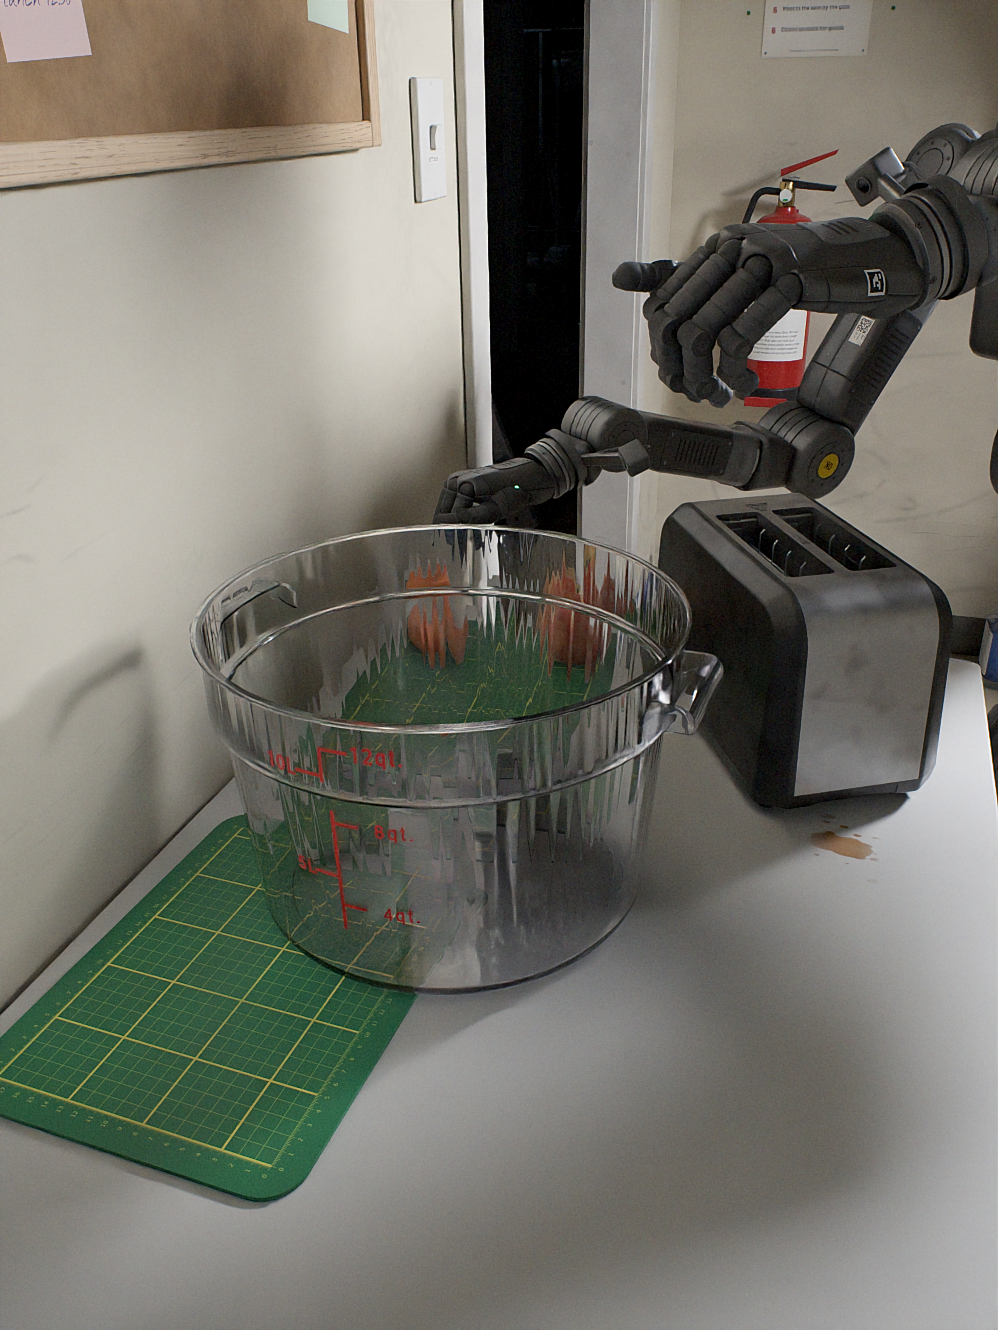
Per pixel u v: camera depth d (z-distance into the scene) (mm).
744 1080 640
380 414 1160
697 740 977
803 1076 642
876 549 885
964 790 901
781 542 930
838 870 811
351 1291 531
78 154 656
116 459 758
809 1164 590
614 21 2070
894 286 599
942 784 910
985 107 2270
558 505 3820
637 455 1081
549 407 5015
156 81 728
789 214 2352
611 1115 620
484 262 1361
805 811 878
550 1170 589
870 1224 558
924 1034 670
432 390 1289
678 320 601
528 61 7502
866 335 1271
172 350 803
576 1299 526
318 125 921
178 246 794
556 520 3685
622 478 2448
